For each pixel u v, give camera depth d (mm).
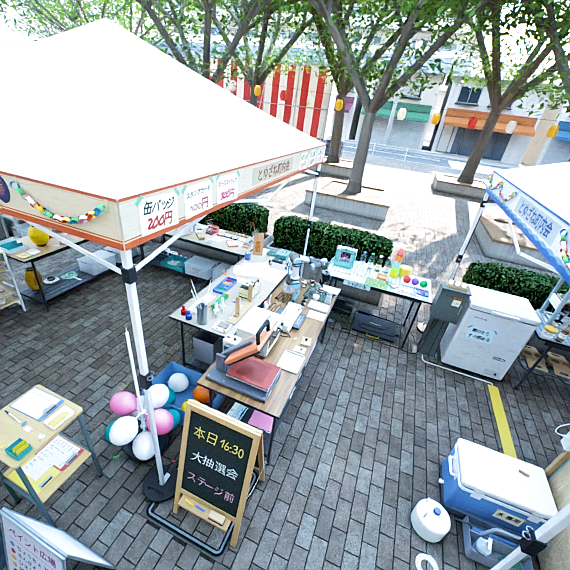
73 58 2083
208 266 4366
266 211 4890
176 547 1868
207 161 1706
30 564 1461
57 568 1365
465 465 2107
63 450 1995
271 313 2481
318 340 3501
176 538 1910
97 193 1143
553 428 2905
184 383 2765
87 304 3838
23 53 2212
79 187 1175
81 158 1302
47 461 1926
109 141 1370
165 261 4698
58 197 1222
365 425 2748
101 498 2051
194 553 1852
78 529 1891
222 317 2729
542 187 2164
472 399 3127
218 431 1729
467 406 3042
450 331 3507
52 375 2868
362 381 3197
